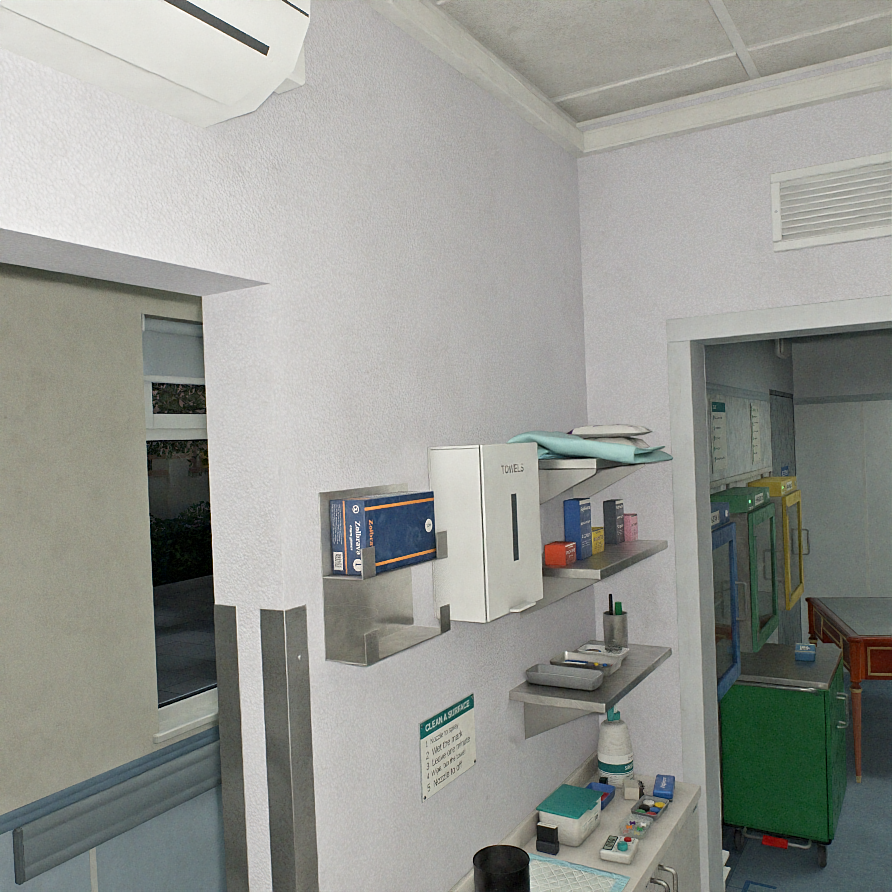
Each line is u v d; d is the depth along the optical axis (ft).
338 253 4.551
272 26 3.249
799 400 19.179
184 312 9.016
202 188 3.709
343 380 4.555
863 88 6.356
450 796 5.394
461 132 5.804
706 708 7.328
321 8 4.486
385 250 4.946
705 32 6.001
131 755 8.241
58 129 3.095
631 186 7.456
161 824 8.526
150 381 8.765
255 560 4.177
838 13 5.784
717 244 7.076
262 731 4.185
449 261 5.601
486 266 6.066
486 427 5.987
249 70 3.222
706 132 7.097
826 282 6.638
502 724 6.058
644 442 7.109
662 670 7.426
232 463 4.243
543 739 6.667
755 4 5.625
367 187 4.807
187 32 2.930
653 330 7.387
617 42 6.108
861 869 11.016
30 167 2.993
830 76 6.475
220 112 3.555
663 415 7.361
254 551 4.179
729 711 11.564
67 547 7.711
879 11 5.816
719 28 5.948
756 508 11.919
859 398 18.520
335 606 4.417
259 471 4.146
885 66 6.273
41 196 3.028
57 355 7.683
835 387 18.794
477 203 5.976
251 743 4.228
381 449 4.847
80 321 7.904
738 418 13.693
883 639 13.560
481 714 5.789
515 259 6.495
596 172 7.625
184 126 3.628
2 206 2.898
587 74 6.636
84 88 3.197
